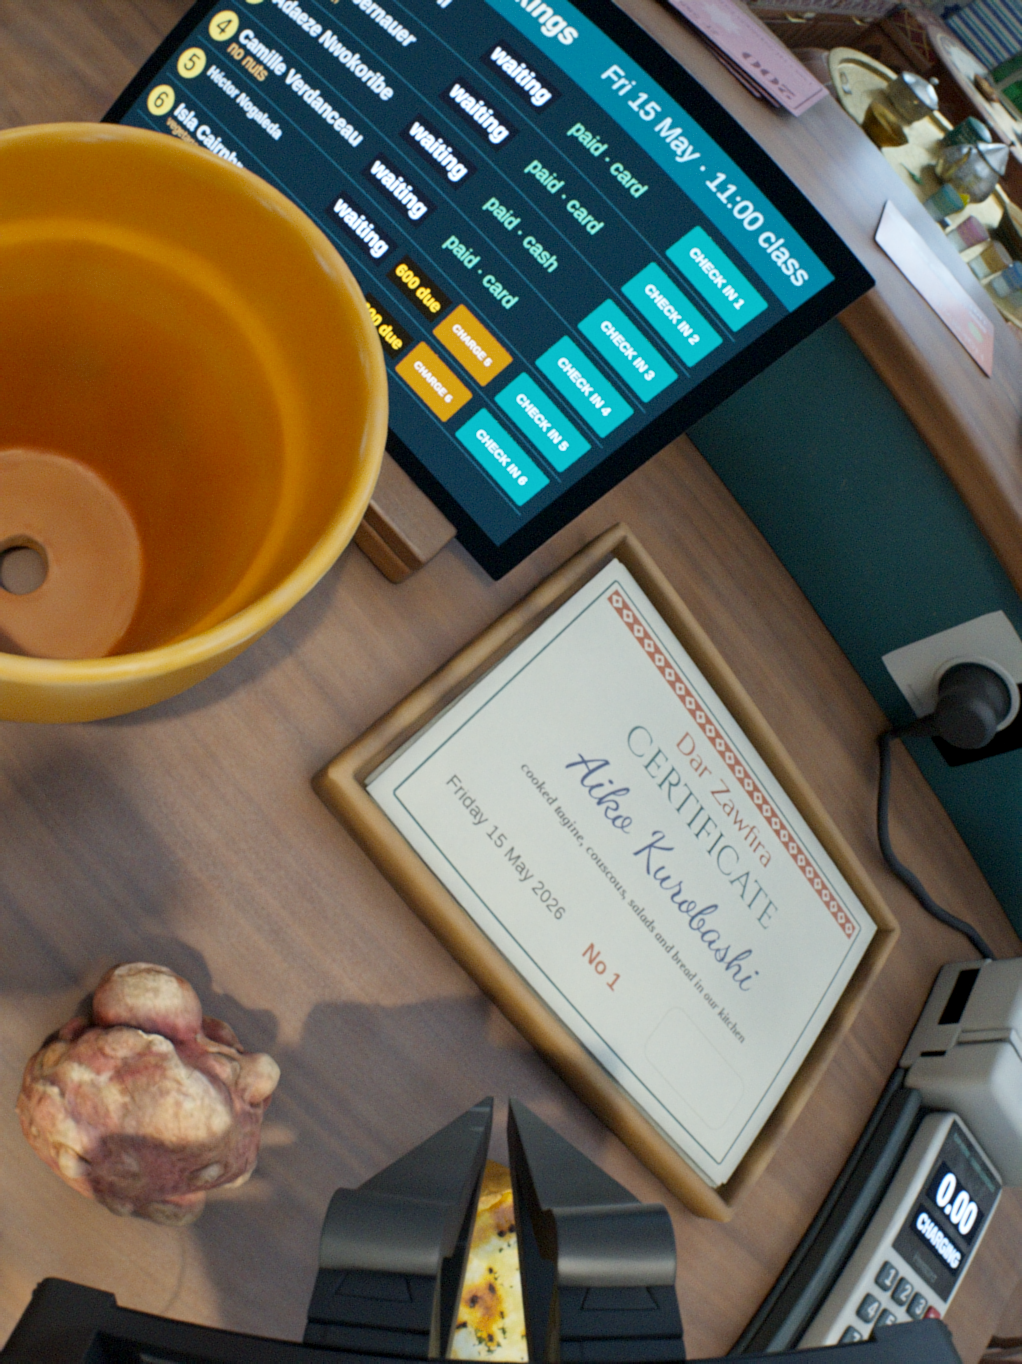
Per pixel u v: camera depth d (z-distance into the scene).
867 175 0.393
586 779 0.350
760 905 0.381
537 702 0.347
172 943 0.268
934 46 2.066
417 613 0.348
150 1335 0.107
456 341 0.307
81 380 0.253
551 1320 0.131
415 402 0.321
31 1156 0.223
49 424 0.266
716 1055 0.348
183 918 0.272
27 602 0.259
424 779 0.313
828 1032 0.384
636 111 0.258
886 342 0.356
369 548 0.336
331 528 0.190
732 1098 0.347
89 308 0.230
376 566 0.344
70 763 0.266
